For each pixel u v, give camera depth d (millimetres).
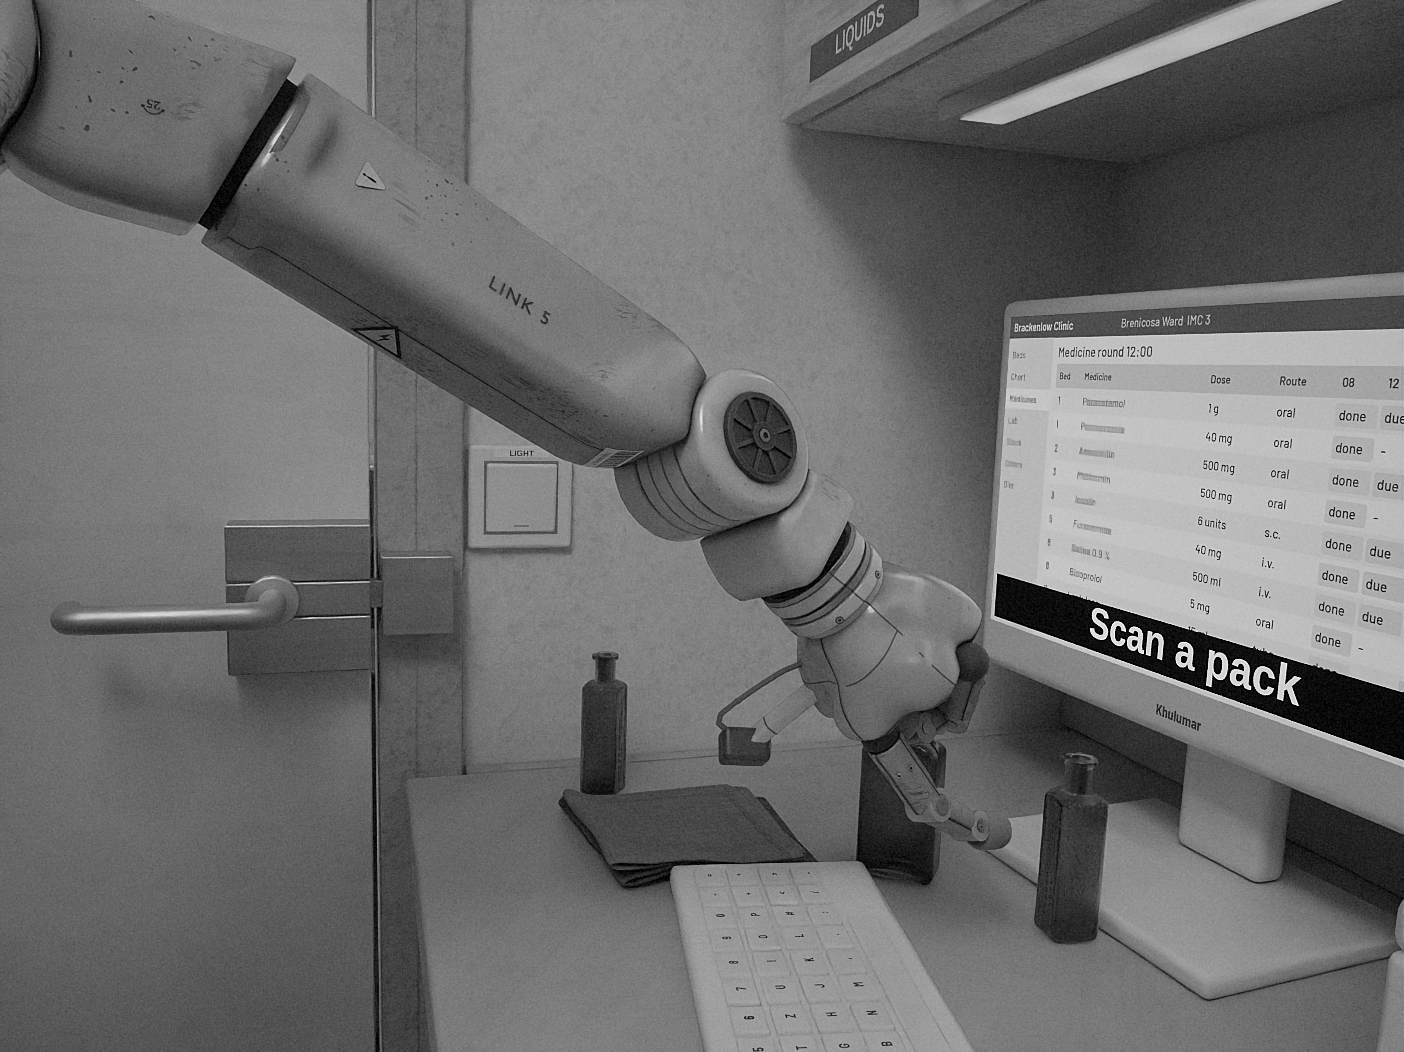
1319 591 598
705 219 899
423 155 432
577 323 461
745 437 500
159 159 373
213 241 411
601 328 468
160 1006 844
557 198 863
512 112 844
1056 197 990
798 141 913
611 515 911
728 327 918
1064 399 790
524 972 595
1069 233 999
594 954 616
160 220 396
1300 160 811
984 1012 571
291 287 433
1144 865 720
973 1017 566
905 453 981
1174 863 725
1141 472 721
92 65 359
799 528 517
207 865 840
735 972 567
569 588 909
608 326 471
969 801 860
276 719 840
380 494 840
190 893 839
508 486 869
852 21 751
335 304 436
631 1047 531
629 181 877
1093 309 761
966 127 867
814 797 859
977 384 993
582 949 621
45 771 797
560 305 457
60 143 358
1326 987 603
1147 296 716
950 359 981
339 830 866
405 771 875
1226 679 658
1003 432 858
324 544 804
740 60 890
